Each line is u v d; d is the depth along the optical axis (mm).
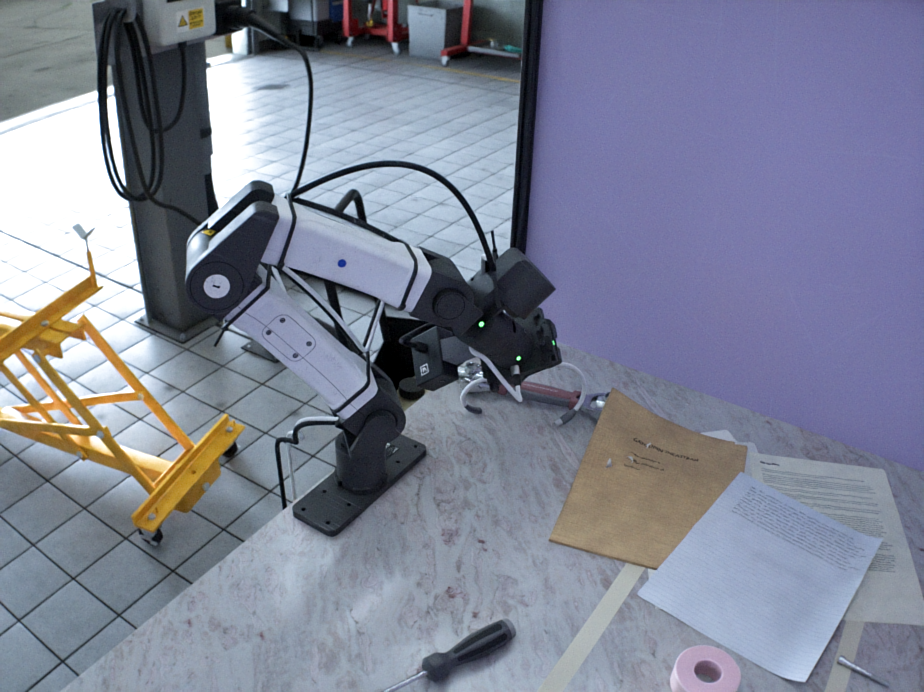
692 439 1109
